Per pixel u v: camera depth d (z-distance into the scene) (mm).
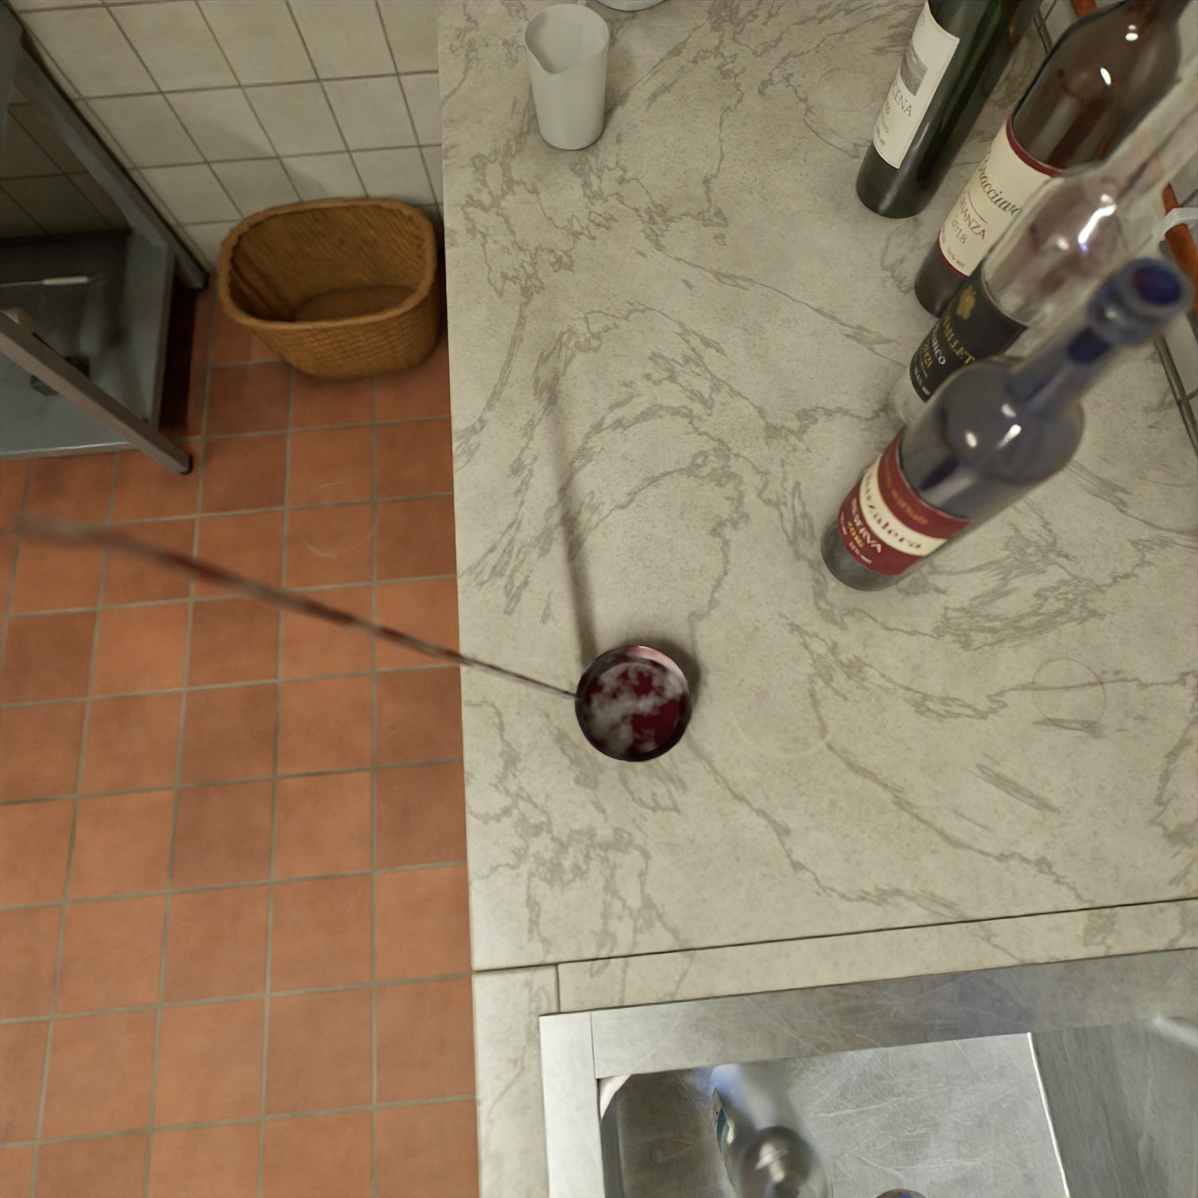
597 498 555
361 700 1408
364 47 1235
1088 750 497
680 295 609
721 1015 449
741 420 574
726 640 521
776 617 526
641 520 549
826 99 672
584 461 564
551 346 596
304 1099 1212
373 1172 1181
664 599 531
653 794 490
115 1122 1204
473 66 688
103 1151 1192
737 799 489
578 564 539
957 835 481
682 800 489
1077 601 528
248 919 1294
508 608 530
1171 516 547
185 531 1515
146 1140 1196
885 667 515
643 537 545
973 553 540
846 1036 445
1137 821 483
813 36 696
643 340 597
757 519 549
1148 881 472
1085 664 514
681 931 465
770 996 452
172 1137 1197
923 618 525
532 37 602
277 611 1462
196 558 1497
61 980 1267
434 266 1423
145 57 1217
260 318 1523
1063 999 450
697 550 542
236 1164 1185
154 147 1380
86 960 1277
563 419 575
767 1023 448
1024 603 528
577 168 650
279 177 1471
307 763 1374
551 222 633
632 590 533
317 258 1594
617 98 674
